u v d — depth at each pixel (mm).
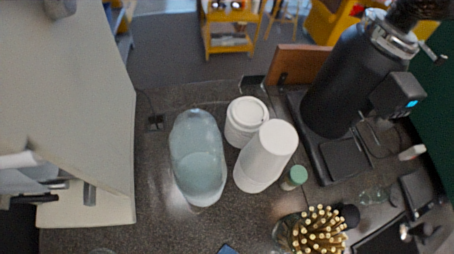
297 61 525
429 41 421
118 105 356
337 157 457
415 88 258
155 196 393
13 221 241
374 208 433
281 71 551
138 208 374
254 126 404
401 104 260
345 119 404
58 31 157
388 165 508
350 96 351
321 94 414
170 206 388
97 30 262
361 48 290
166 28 2187
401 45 241
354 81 325
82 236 318
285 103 573
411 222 416
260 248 365
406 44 238
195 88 559
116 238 333
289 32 2465
